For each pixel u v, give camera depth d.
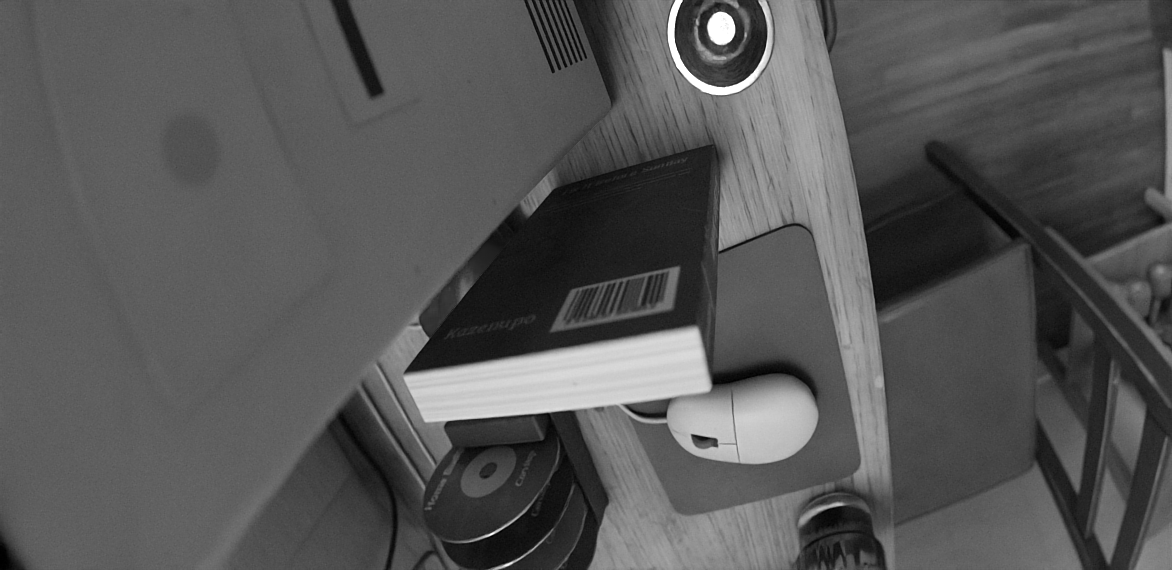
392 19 0.108
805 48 0.249
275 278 0.067
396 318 0.093
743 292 0.314
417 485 0.493
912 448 0.677
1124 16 0.640
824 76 0.252
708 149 0.274
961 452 0.664
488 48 0.152
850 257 0.292
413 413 0.442
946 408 0.637
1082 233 0.868
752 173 0.285
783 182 0.283
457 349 0.164
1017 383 0.593
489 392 0.155
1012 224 0.571
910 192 0.956
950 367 0.609
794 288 0.305
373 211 0.093
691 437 0.338
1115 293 0.638
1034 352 0.571
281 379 0.065
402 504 0.519
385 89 0.101
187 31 0.055
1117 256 0.708
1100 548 0.442
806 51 0.249
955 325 0.582
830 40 0.334
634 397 0.143
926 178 0.935
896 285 1.048
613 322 0.146
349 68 0.091
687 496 0.402
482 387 0.155
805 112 0.263
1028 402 0.602
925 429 0.659
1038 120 0.810
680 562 0.449
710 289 0.163
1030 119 0.816
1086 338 0.798
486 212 0.132
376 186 0.095
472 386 0.156
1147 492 0.297
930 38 0.819
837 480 0.368
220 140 0.060
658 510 0.422
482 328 0.172
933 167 0.921
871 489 0.365
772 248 0.297
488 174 0.137
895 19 0.824
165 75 0.051
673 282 0.154
